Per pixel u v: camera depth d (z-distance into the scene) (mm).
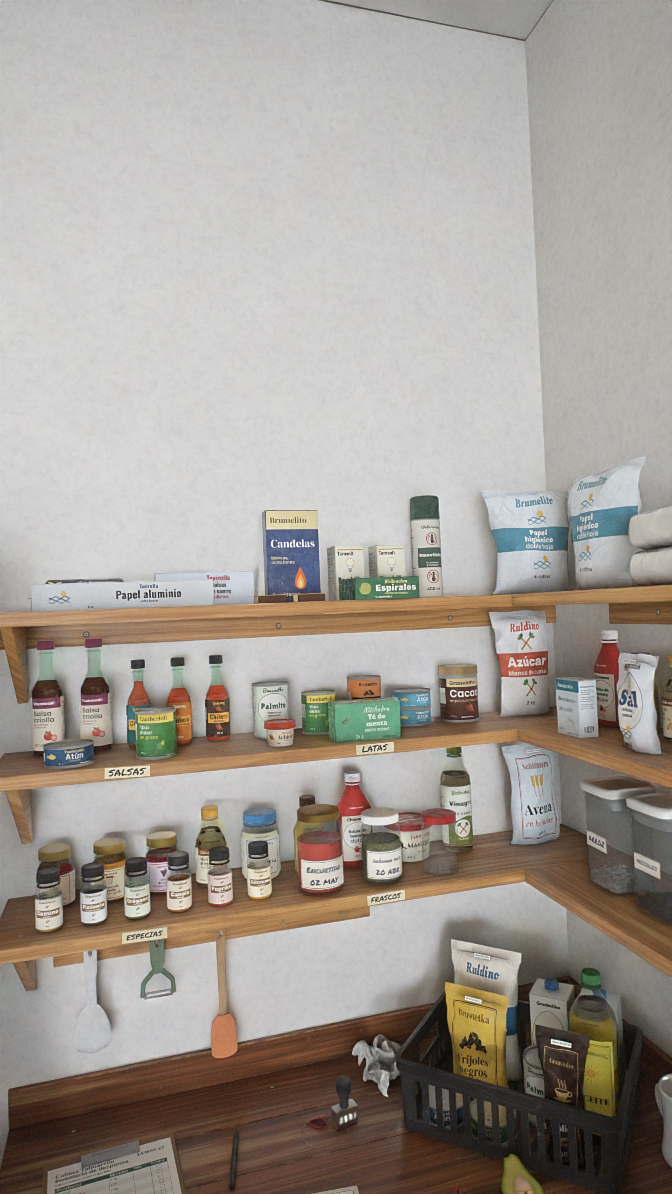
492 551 1763
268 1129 1386
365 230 1702
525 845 1630
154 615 1299
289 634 1594
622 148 1503
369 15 1725
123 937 1264
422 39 1761
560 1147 1235
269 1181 1259
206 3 1618
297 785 1611
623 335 1518
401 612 1668
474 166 1787
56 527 1492
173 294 1575
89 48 1545
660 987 1472
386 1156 1306
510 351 1796
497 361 1785
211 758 1318
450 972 1694
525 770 1637
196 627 1540
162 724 1327
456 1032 1462
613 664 1454
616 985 1606
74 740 1352
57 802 1474
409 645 1695
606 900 1315
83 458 1512
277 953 1585
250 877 1382
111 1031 1436
